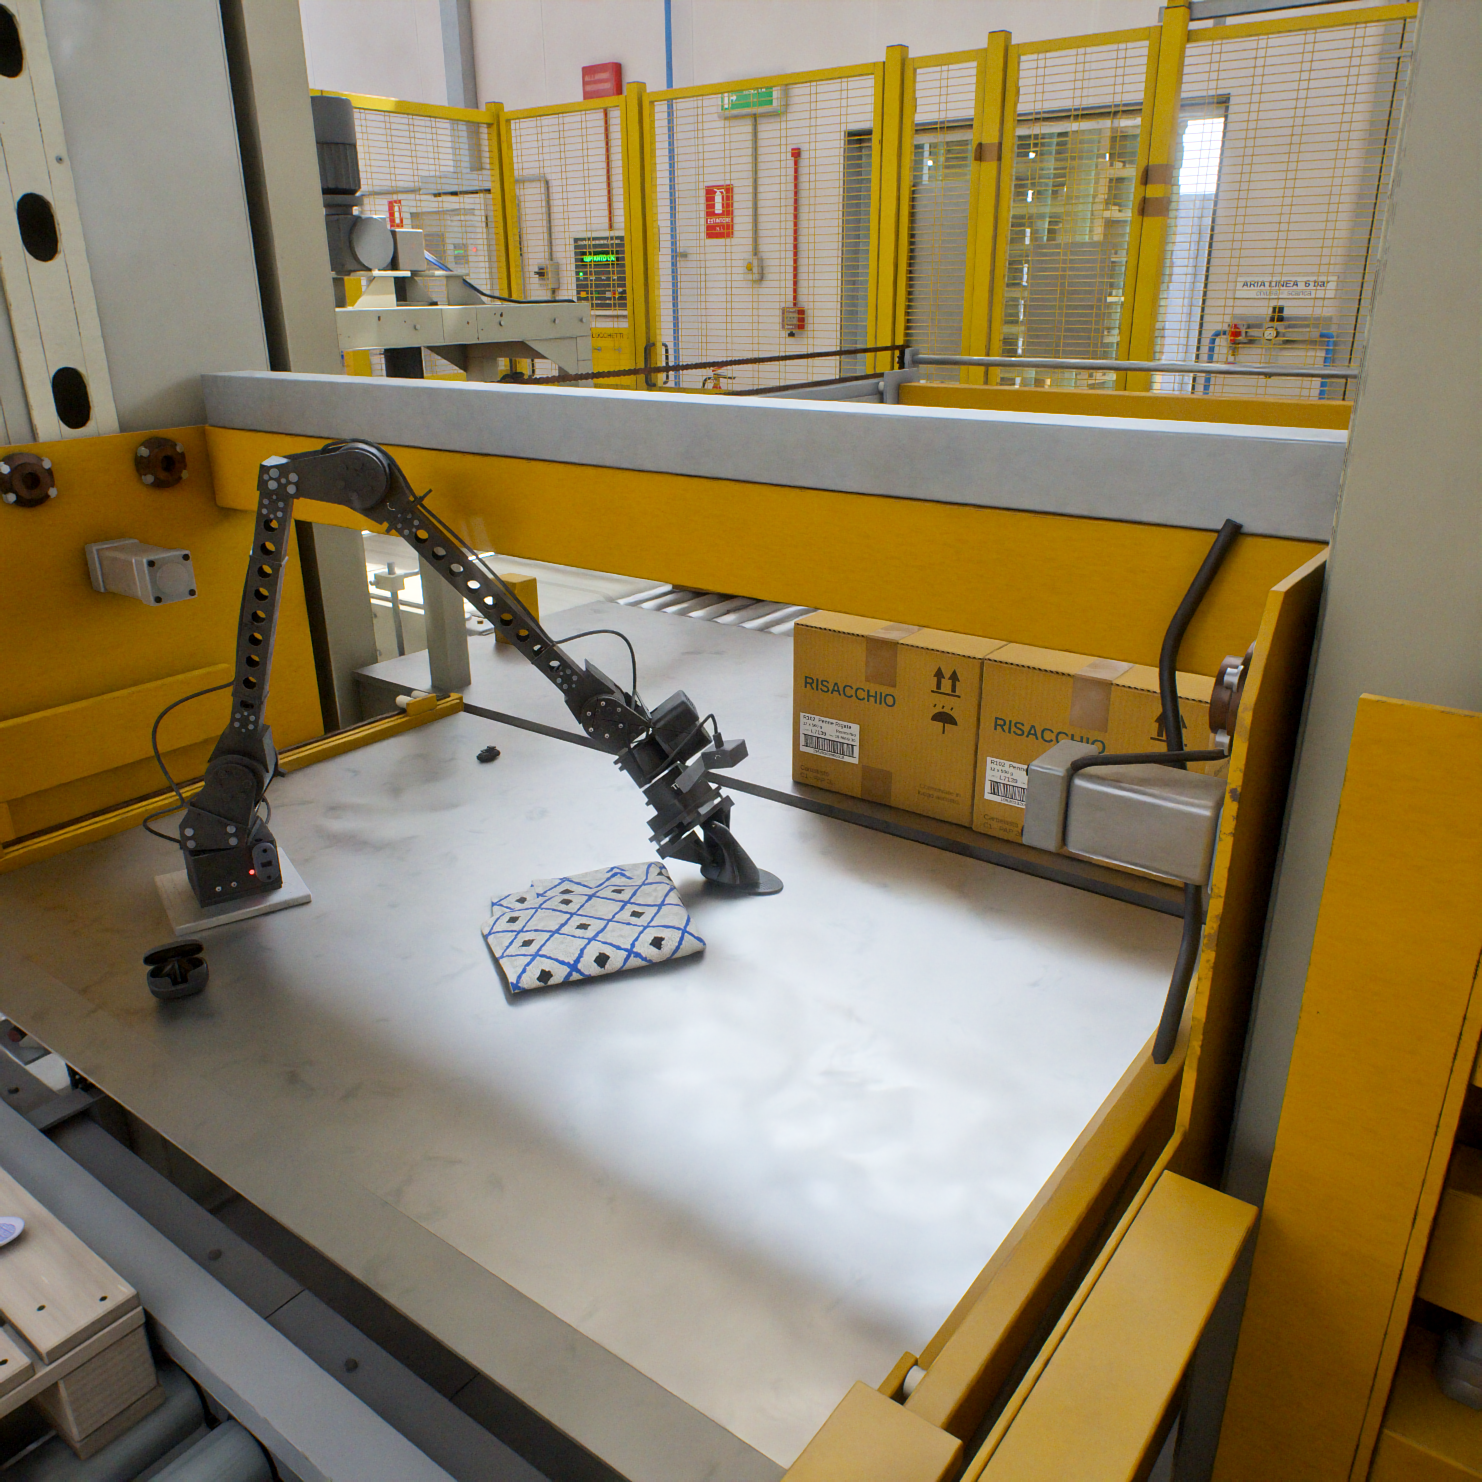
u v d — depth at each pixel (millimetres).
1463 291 579
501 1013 1243
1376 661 652
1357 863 590
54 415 1614
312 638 2076
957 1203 979
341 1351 1123
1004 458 1025
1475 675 625
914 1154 1035
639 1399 812
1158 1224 657
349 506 1315
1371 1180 633
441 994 1278
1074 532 1012
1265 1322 698
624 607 2811
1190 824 810
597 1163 1029
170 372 1737
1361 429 623
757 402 1197
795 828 1658
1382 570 637
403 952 1360
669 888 1420
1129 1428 540
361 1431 987
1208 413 2770
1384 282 598
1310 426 2649
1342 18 2815
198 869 1422
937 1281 903
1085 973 1302
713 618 2770
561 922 1360
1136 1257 635
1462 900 566
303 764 1890
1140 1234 650
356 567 2323
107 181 1614
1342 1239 653
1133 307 3243
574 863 1565
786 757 1898
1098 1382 563
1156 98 3045
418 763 1900
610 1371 833
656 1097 1112
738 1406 804
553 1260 927
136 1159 1375
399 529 1355
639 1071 1149
